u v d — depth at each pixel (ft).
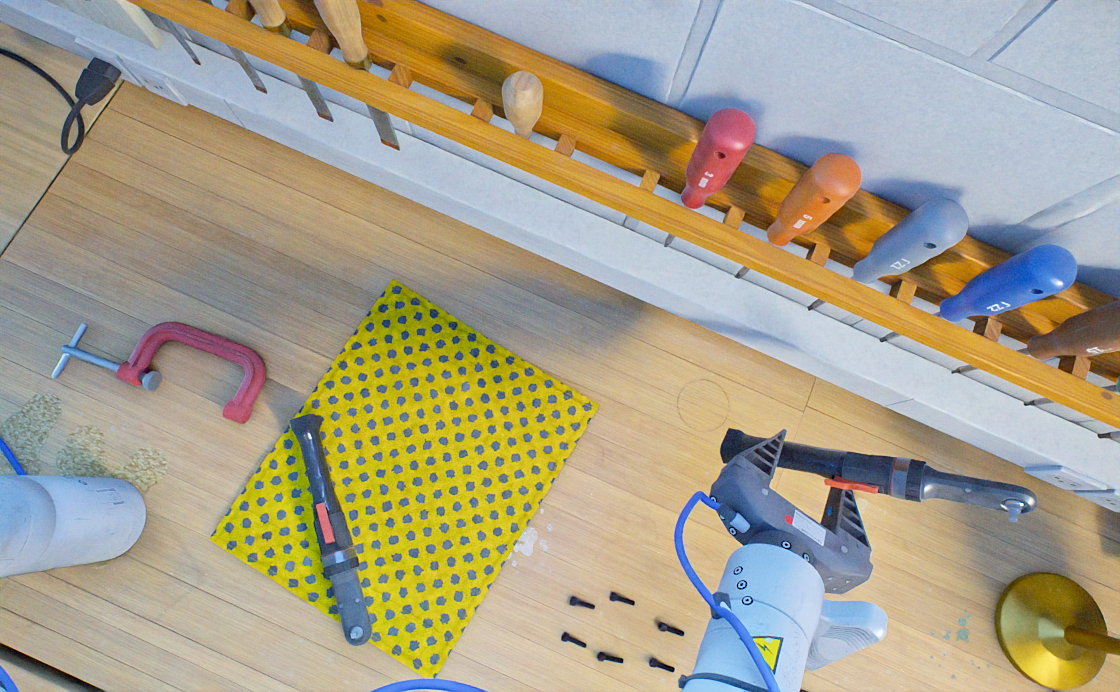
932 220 1.285
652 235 2.277
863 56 1.210
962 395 2.234
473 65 1.650
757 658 1.286
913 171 1.436
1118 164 1.196
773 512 1.697
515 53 1.581
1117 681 2.456
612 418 2.560
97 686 2.254
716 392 2.607
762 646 1.373
